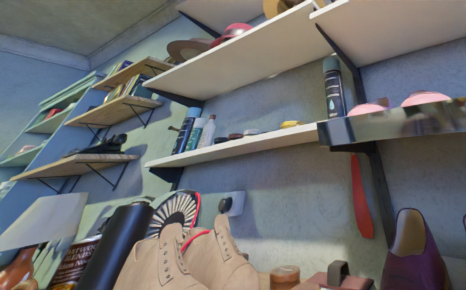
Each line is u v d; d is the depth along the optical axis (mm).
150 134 1370
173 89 1054
